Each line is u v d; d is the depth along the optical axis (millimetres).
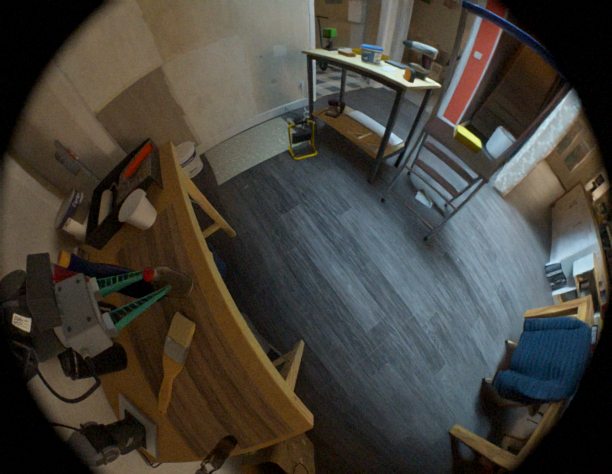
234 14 577
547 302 706
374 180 1301
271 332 948
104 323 118
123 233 362
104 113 589
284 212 1228
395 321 926
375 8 955
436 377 750
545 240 970
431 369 779
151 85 722
